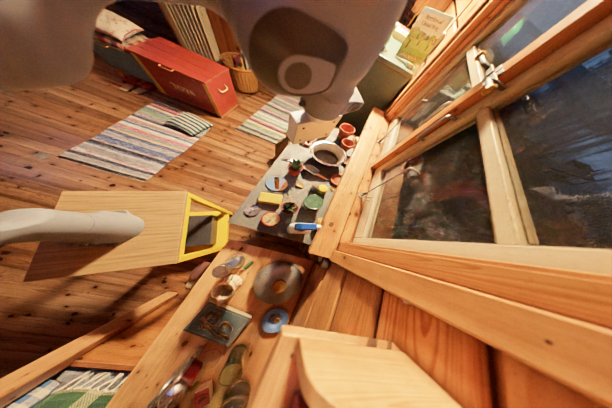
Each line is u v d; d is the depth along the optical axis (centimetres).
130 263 49.3
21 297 79.9
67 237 36.6
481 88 31.8
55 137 108.3
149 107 136.1
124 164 114.8
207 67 123.1
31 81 10.3
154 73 122.4
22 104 109.2
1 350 72.8
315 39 12.7
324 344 15.0
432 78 64.4
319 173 73.2
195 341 46.0
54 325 80.0
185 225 59.9
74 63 11.0
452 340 14.6
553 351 9.5
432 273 19.5
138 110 132.2
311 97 22.4
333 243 51.2
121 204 53.9
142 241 52.1
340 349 14.9
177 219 57.4
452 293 15.6
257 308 53.4
